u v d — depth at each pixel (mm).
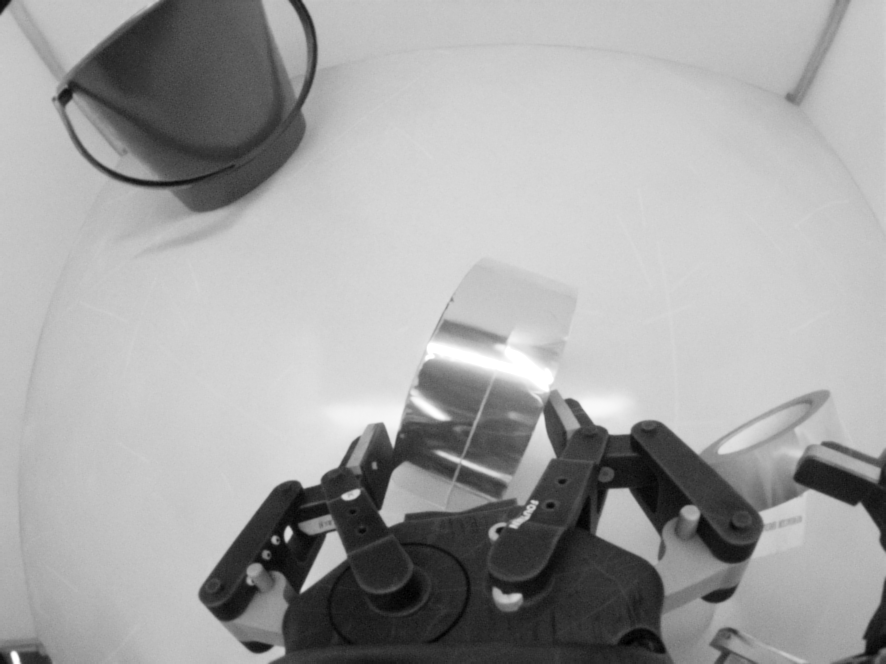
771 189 312
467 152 355
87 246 414
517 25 425
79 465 261
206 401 277
